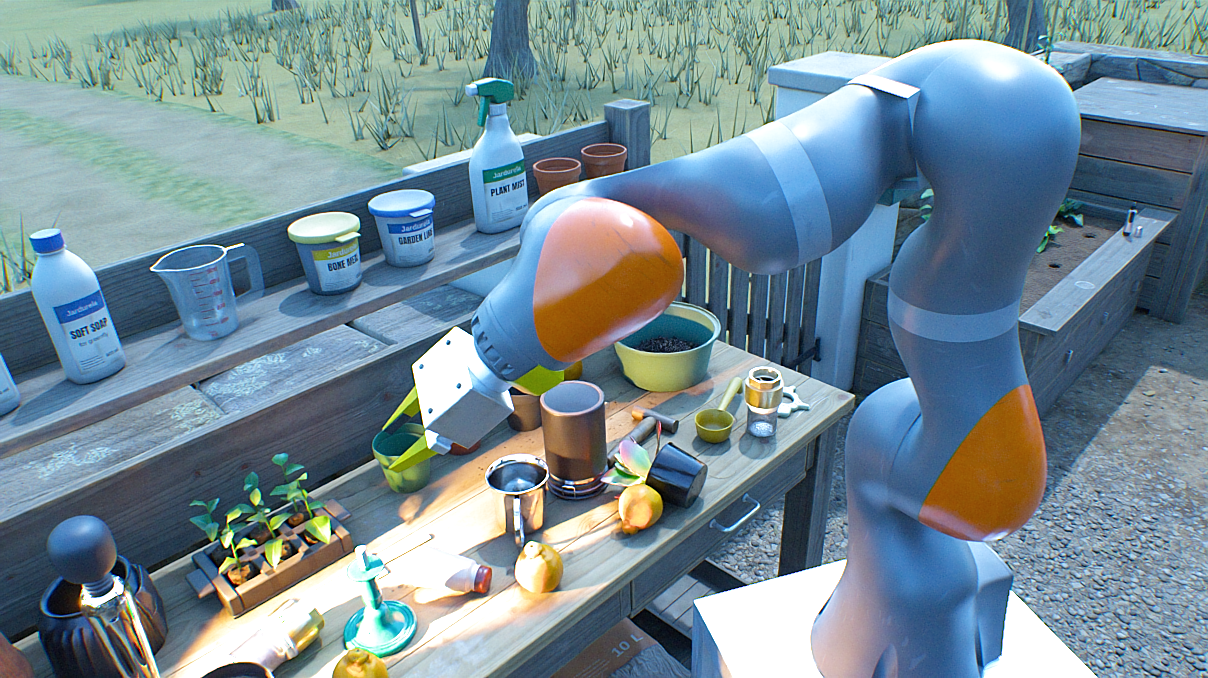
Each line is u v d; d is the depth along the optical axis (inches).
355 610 47.31
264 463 56.13
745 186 28.70
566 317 29.12
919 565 41.17
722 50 380.01
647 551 50.70
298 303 50.03
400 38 435.43
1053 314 105.19
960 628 42.06
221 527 55.36
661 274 28.80
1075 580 91.94
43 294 39.73
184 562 51.19
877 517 41.57
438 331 63.34
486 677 43.10
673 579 56.70
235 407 61.14
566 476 54.16
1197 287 154.57
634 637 68.86
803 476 66.28
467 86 54.09
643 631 70.13
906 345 35.34
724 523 59.27
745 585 75.74
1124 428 116.41
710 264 96.95
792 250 29.48
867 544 42.11
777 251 29.41
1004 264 30.99
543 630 45.58
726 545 99.37
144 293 46.94
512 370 30.65
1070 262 125.87
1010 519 36.16
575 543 51.56
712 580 78.45
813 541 71.30
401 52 397.45
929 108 29.62
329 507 52.96
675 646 72.41
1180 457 110.15
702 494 55.21
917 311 33.96
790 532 71.79
